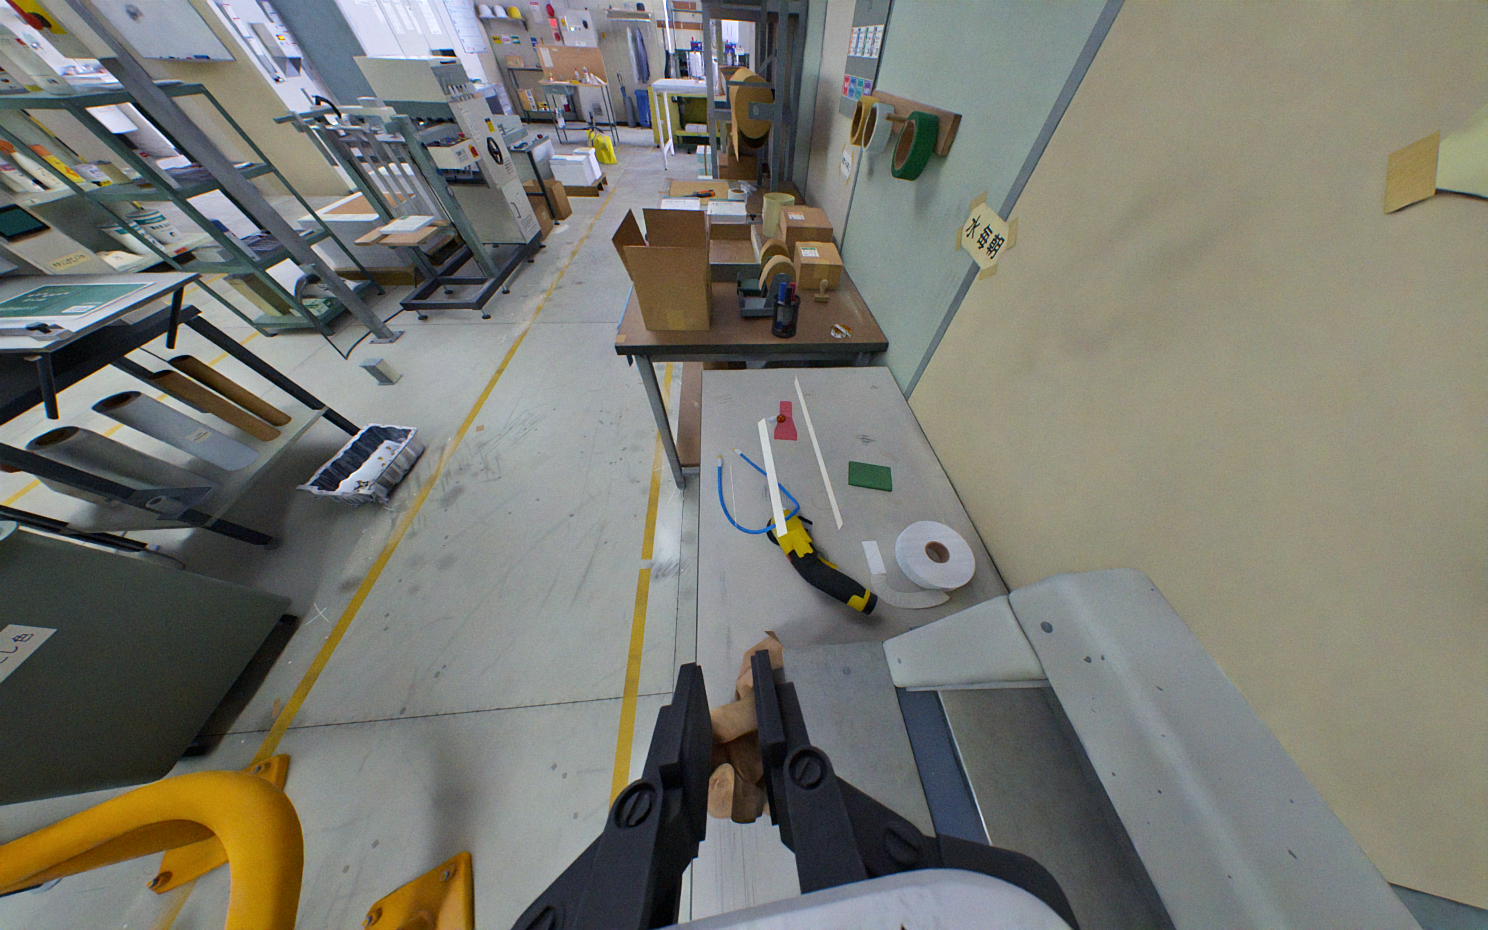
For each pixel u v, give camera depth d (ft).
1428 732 0.733
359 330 7.498
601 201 13.837
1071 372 1.503
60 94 4.440
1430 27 0.682
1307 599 0.895
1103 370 1.372
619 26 21.619
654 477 5.327
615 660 3.762
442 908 2.582
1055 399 1.586
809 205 5.682
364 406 6.040
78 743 2.436
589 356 7.222
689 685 0.335
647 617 4.053
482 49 20.852
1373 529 0.792
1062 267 1.514
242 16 10.075
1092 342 1.408
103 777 2.529
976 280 2.040
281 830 2.041
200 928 2.524
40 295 2.801
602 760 3.239
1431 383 0.713
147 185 5.352
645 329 3.121
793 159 6.542
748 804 1.142
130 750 2.654
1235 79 0.964
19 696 2.233
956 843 0.204
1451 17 0.660
